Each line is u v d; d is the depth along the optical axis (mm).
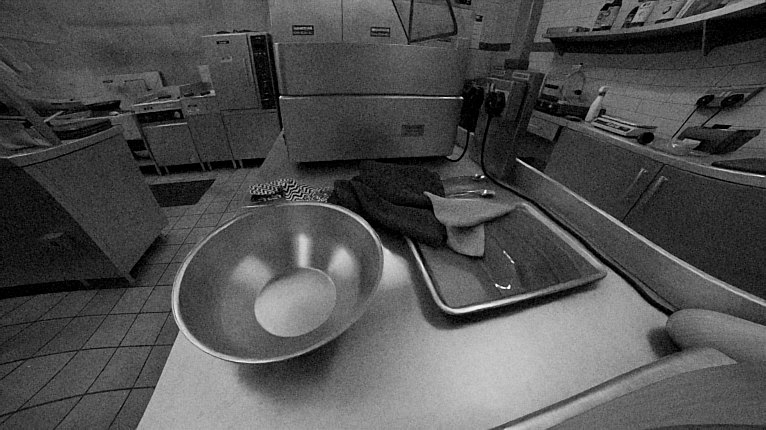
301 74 478
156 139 2226
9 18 1930
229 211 1933
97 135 998
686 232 887
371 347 238
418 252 355
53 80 2202
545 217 414
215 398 185
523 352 230
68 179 861
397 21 1994
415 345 240
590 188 1343
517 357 226
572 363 216
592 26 1666
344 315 242
